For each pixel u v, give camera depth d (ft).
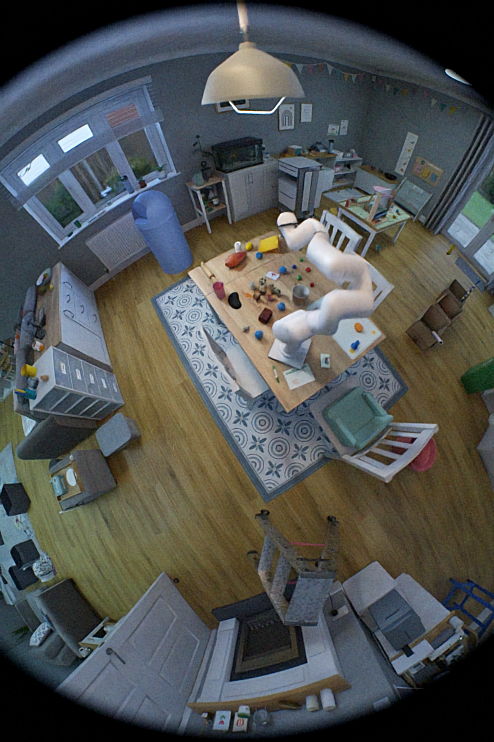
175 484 5.272
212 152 5.481
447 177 4.187
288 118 4.847
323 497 4.641
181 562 4.451
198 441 5.589
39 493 5.572
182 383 6.190
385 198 4.596
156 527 4.892
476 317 5.290
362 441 3.070
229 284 4.089
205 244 8.082
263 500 4.855
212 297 4.039
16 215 3.391
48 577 3.911
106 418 6.189
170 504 5.094
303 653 1.687
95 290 8.371
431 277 6.179
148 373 6.465
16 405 3.851
